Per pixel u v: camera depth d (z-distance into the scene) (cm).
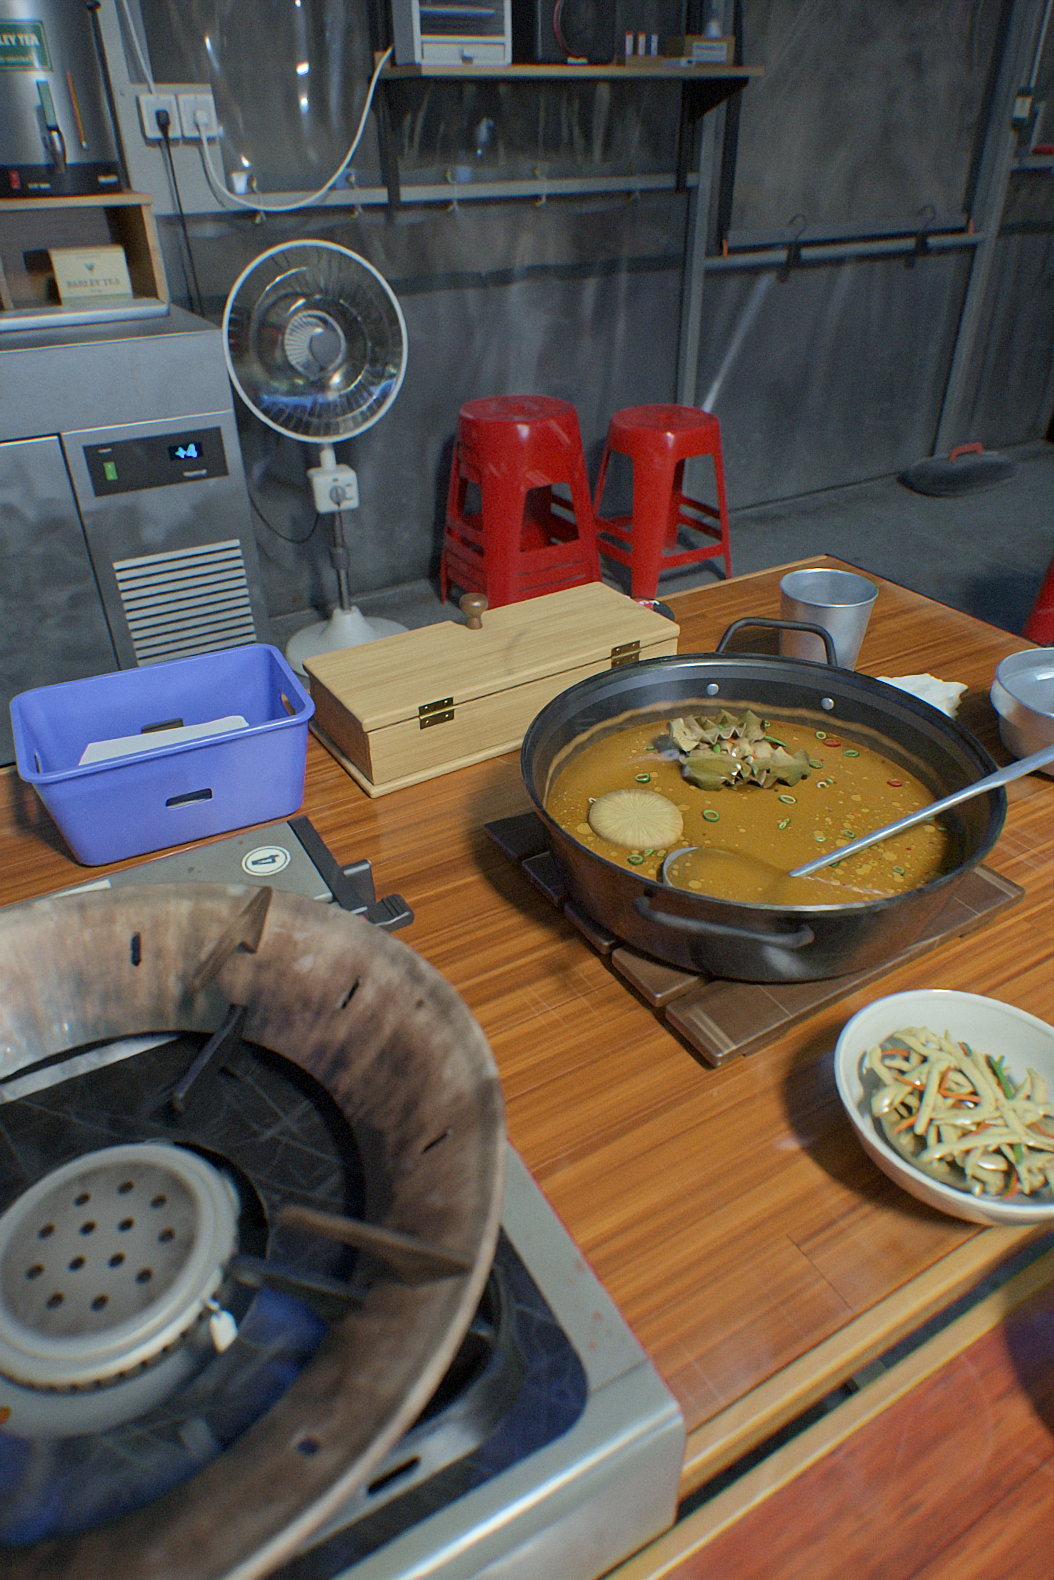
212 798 67.1
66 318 178.3
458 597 289.5
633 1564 34.4
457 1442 28.8
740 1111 49.8
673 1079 51.5
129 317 183.3
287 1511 23.6
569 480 252.8
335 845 68.5
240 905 41.9
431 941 60.4
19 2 165.7
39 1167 38.4
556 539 287.2
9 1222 34.5
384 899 52.3
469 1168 31.5
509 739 78.0
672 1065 52.3
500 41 215.0
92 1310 31.9
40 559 178.1
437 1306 27.8
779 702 72.0
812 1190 46.1
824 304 326.1
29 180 178.2
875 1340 40.7
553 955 59.3
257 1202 44.4
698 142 270.9
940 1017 50.8
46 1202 35.1
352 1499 27.5
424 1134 34.1
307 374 220.7
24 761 61.8
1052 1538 34.8
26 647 183.9
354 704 71.9
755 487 347.6
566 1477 28.9
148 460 179.2
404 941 60.4
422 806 72.3
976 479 353.8
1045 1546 34.6
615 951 57.2
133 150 207.3
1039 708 79.9
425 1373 25.7
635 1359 31.4
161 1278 32.7
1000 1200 44.6
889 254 329.2
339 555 243.1
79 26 173.9
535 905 63.0
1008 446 411.1
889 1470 36.6
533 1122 49.5
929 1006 50.7
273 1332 33.1
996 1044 50.1
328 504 233.0
